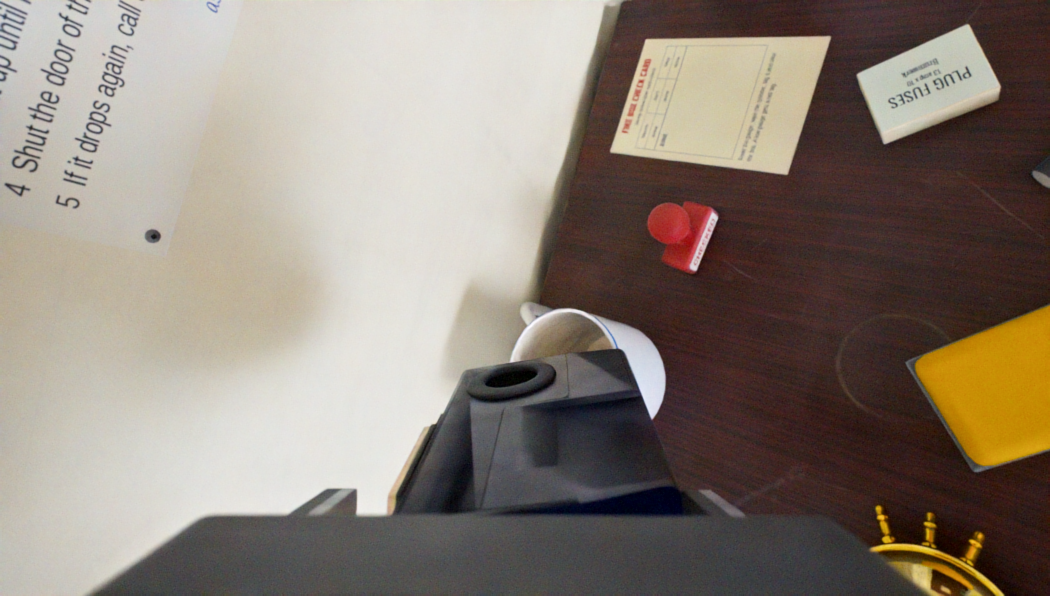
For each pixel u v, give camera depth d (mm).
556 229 527
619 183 472
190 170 281
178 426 301
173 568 65
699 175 432
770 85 412
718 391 393
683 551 71
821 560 69
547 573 65
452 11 388
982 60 325
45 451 258
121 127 256
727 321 399
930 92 337
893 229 351
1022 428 276
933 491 315
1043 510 289
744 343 389
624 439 135
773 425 369
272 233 320
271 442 344
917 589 62
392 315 397
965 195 333
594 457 129
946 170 341
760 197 402
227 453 324
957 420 292
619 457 123
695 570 66
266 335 329
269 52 301
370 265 375
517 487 118
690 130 442
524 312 413
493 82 430
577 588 62
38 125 234
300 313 343
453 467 132
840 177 374
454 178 418
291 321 339
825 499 344
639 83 478
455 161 416
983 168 330
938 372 300
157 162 269
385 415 409
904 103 344
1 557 253
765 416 373
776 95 408
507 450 135
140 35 255
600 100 500
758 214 401
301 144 324
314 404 362
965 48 331
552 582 63
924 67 342
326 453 376
